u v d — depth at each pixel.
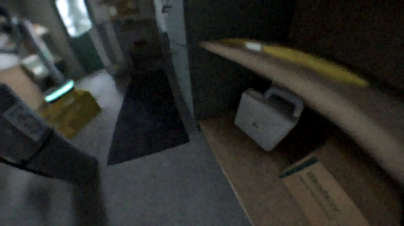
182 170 0.480
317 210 0.160
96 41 1.017
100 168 0.467
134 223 0.293
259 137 0.407
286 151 0.387
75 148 0.376
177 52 0.476
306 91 0.087
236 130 0.508
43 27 0.952
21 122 0.153
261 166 0.359
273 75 0.123
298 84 0.094
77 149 0.387
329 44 0.255
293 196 0.248
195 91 0.450
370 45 0.126
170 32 0.522
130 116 0.794
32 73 0.833
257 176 0.333
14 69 0.533
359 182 0.102
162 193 0.397
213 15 0.273
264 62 0.130
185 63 0.397
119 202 0.350
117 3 1.496
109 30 1.030
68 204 0.288
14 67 0.535
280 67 0.115
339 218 0.099
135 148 0.575
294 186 0.247
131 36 2.060
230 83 0.490
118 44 1.193
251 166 0.366
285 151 0.388
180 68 0.530
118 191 0.387
